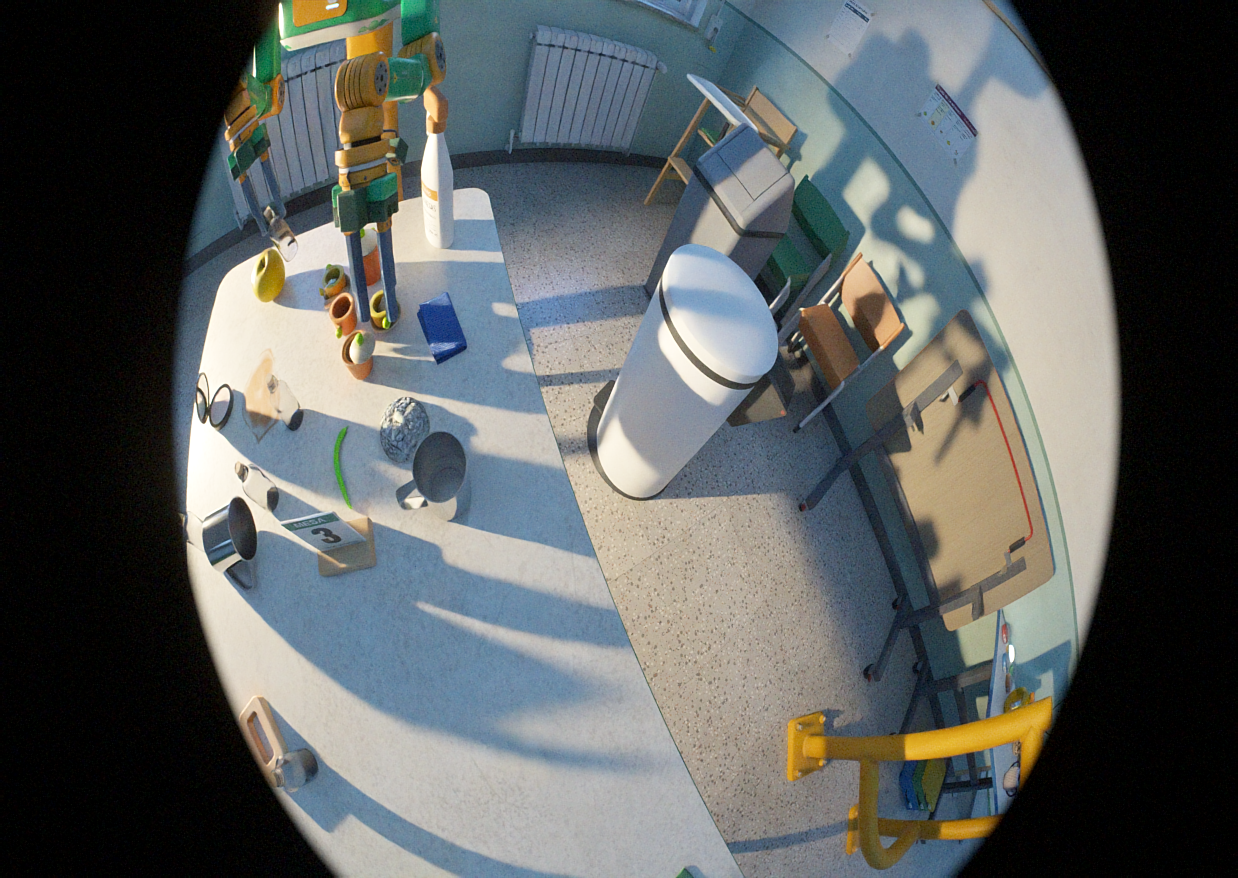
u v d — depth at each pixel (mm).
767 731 1031
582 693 393
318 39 225
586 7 1296
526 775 313
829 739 928
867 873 753
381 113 229
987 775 827
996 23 479
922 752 554
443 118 417
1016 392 922
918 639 1497
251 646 175
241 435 264
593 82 1627
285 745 150
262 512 258
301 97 642
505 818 273
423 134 1328
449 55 1115
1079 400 582
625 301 1665
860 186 1471
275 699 171
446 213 539
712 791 866
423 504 391
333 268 427
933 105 970
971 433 1018
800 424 1617
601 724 382
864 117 1320
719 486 1433
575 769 340
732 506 1417
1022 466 792
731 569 1286
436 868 193
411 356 480
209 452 209
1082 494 563
